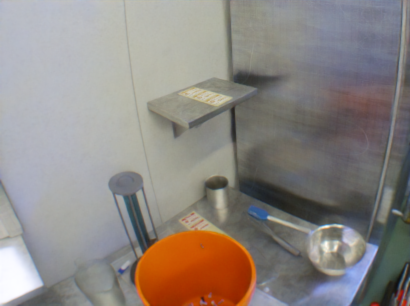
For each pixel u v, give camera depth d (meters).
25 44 0.570
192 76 1.010
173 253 0.572
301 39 0.915
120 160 0.783
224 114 1.155
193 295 0.590
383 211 0.785
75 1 0.671
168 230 0.866
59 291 0.527
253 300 0.588
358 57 0.805
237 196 1.072
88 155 0.700
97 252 0.686
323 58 0.875
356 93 0.820
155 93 0.888
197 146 1.042
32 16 0.583
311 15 0.883
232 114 1.194
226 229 0.886
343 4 0.815
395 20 0.727
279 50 0.972
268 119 1.039
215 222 0.921
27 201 0.542
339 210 0.891
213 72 1.092
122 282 0.616
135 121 0.829
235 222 0.922
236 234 0.862
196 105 0.840
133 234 0.803
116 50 0.775
